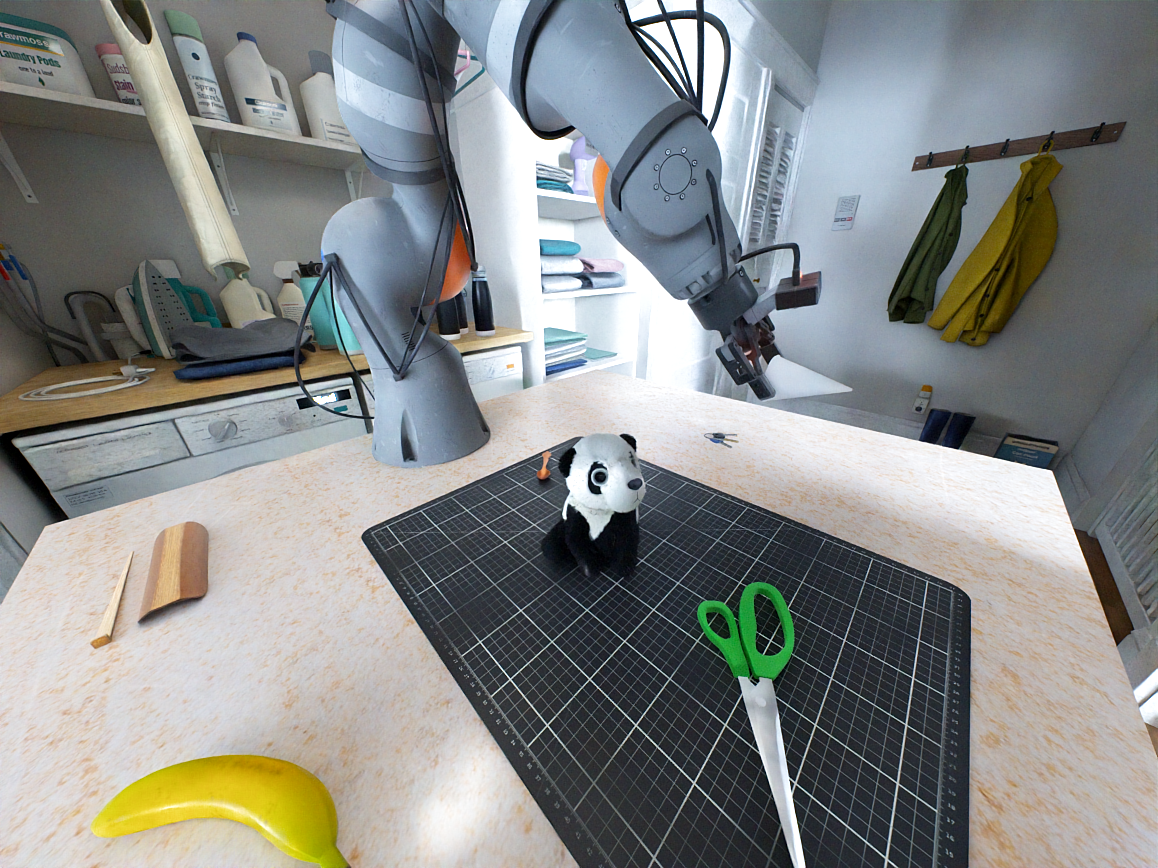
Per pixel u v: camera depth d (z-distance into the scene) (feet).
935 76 6.265
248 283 4.188
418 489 1.985
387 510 1.815
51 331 3.140
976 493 1.853
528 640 1.153
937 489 1.892
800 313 8.760
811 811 0.781
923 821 0.763
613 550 1.381
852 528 1.627
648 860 0.720
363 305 1.873
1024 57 5.605
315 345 4.101
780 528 1.620
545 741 0.905
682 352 6.923
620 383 3.738
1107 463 5.158
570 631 1.179
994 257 5.993
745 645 1.087
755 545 1.525
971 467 2.088
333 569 1.459
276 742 0.923
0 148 3.071
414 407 2.140
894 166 6.928
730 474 2.067
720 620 1.205
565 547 1.405
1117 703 0.968
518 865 0.724
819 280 1.320
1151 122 5.058
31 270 3.348
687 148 1.094
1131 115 5.144
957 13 5.917
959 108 6.186
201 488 2.036
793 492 1.892
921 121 6.526
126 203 3.601
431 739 0.922
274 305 4.597
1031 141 5.752
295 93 4.182
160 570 1.385
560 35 1.073
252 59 3.433
